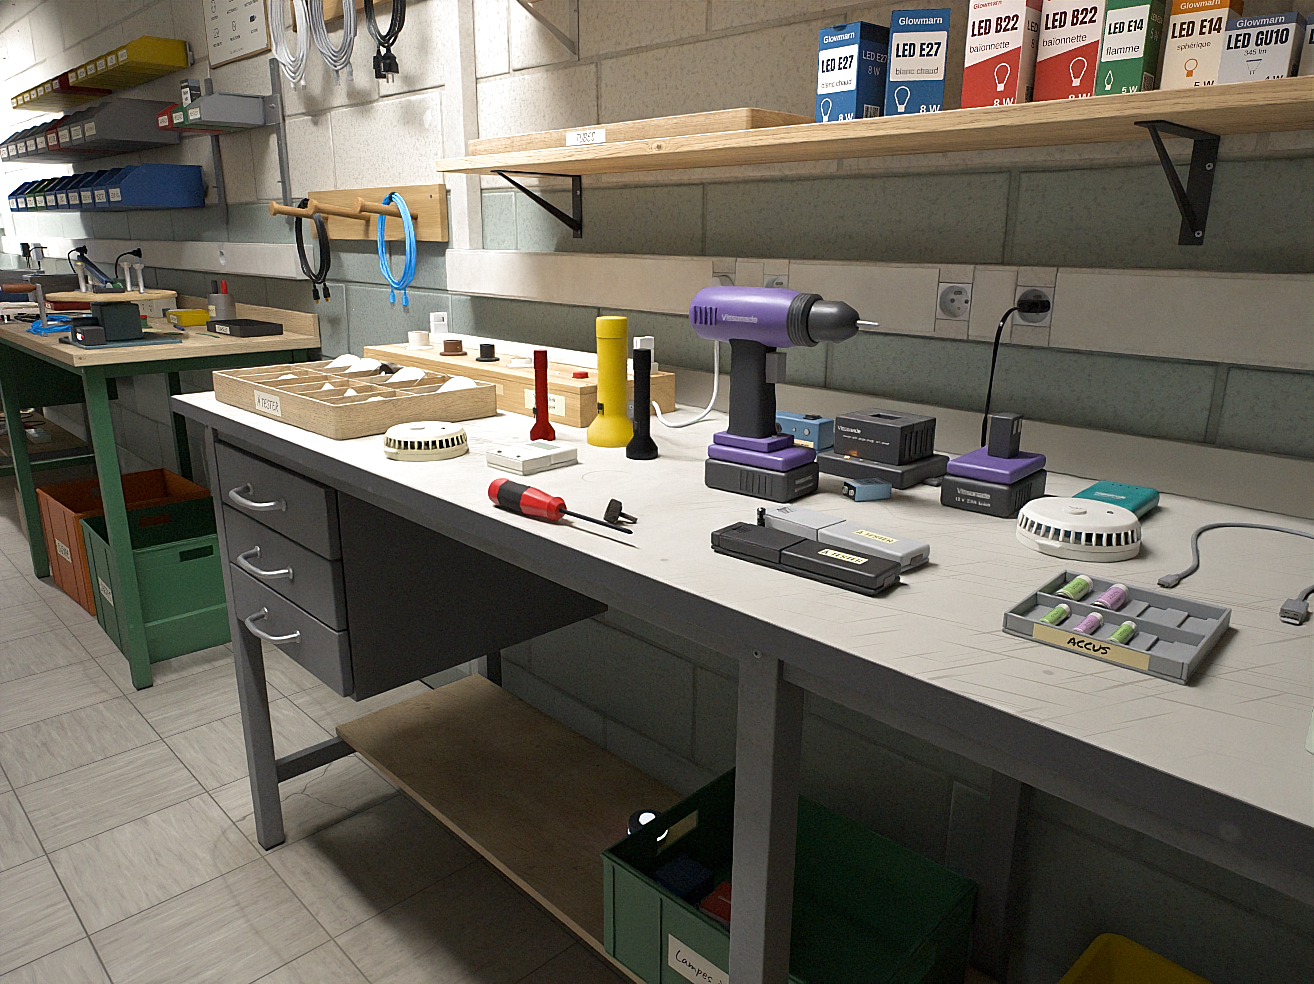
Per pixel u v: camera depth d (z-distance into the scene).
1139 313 0.977
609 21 1.528
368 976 1.494
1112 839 1.165
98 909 1.637
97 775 2.040
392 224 2.106
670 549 0.830
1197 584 0.756
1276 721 0.541
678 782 1.771
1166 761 0.499
